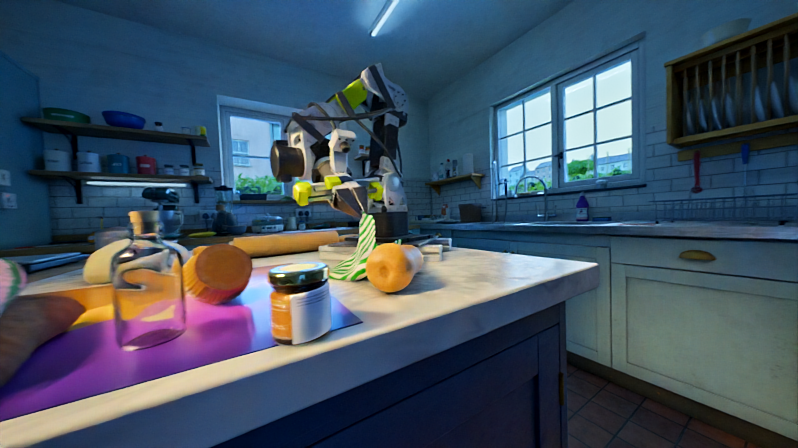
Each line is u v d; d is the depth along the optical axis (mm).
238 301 285
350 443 218
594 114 1928
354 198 413
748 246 967
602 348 1387
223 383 146
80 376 151
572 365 1586
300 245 678
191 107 2136
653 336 1214
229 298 278
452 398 280
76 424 117
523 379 351
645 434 1086
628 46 1723
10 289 173
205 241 1698
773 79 1226
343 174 440
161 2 1793
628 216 1704
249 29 2076
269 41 2223
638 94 1704
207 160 2196
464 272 386
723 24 1222
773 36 1109
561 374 398
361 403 223
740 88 1270
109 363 165
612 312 1341
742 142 1300
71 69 1787
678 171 1509
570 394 1340
